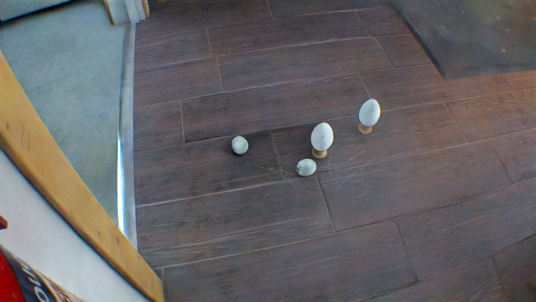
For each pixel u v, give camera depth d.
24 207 0.311
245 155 1.007
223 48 1.251
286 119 1.076
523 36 1.350
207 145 1.026
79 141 1.035
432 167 0.984
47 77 1.194
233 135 1.048
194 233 0.883
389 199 0.931
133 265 0.607
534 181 0.952
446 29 1.334
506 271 0.806
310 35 1.290
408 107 1.107
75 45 1.287
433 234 0.874
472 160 0.996
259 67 1.196
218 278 0.821
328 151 1.014
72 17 1.397
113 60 1.229
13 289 0.095
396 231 0.882
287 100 1.116
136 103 1.115
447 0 1.460
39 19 1.410
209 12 1.372
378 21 1.348
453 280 0.804
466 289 0.789
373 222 0.897
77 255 0.416
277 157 1.007
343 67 1.199
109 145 1.027
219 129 1.056
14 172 0.303
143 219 0.901
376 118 0.987
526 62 1.251
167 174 0.974
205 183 0.959
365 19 1.353
